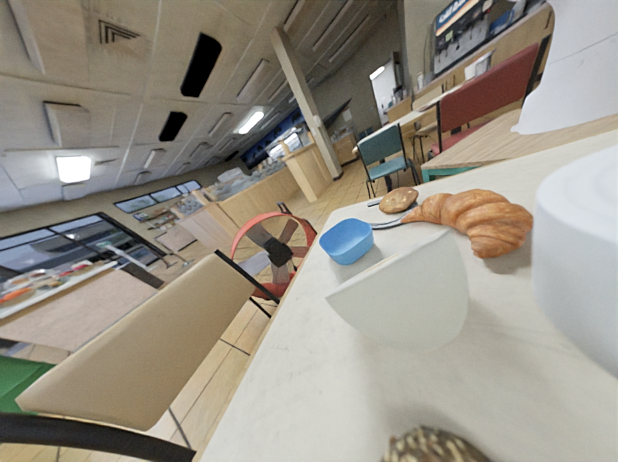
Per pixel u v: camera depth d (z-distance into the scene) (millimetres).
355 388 149
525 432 110
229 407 191
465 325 150
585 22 368
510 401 118
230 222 3531
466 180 323
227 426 180
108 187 5834
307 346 197
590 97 392
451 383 130
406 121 1506
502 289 160
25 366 1859
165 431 995
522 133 475
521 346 132
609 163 111
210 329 486
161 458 389
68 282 2092
